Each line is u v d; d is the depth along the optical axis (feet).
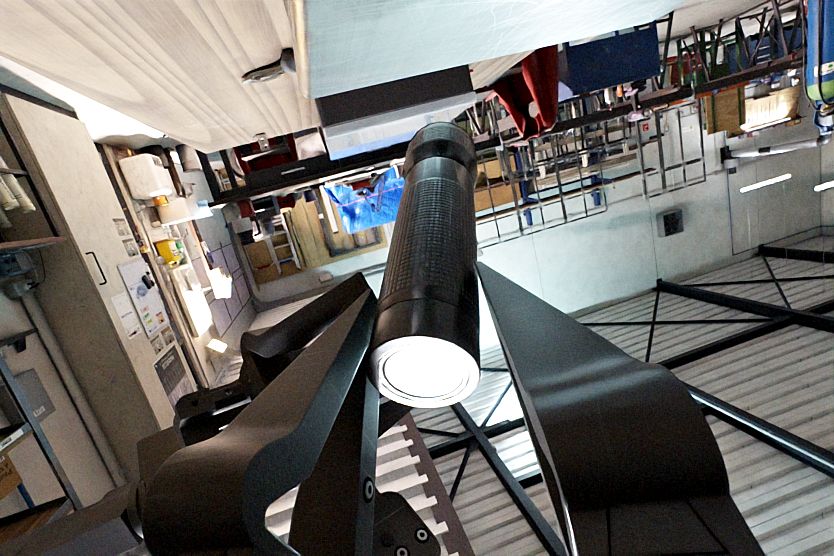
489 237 30.166
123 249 10.088
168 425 9.667
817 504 13.852
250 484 0.221
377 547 0.709
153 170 13.802
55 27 0.994
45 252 8.216
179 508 0.222
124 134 12.925
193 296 16.196
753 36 30.511
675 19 17.535
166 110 1.787
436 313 0.333
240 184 25.762
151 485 0.234
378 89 1.971
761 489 14.802
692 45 22.233
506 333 0.286
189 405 0.611
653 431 0.172
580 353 0.246
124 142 13.816
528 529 15.656
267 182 7.574
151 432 9.279
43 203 7.835
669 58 28.787
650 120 31.004
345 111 1.969
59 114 9.151
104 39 1.096
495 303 0.324
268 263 27.251
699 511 0.166
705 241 34.026
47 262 8.255
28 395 7.196
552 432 0.182
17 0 0.874
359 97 1.966
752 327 24.038
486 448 19.638
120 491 1.038
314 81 0.630
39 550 0.942
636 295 33.644
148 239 14.381
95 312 8.595
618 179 29.129
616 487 0.173
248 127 2.513
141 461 1.001
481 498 17.808
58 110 9.433
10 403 6.873
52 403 7.655
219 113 2.048
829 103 11.094
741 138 32.371
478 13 0.526
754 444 16.725
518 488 16.752
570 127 14.260
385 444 10.209
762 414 18.144
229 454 0.235
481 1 0.489
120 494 1.023
